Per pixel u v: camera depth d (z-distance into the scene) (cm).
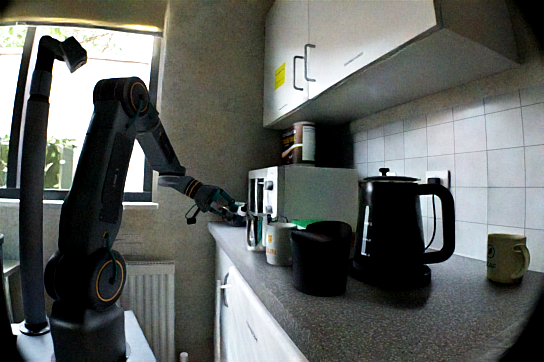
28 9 110.5
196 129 137.5
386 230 52.6
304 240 51.9
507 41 56.4
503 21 56.8
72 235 46.4
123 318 50.7
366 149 115.0
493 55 55.4
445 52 57.1
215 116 141.0
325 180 104.2
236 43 146.7
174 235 131.5
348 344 31.6
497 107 63.9
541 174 53.0
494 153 64.7
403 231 51.6
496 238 49.9
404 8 54.8
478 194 68.6
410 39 53.7
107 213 50.6
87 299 43.2
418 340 31.4
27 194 54.0
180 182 82.2
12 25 107.3
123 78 56.3
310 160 122.1
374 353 29.4
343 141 131.1
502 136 62.7
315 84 92.7
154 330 116.6
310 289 47.1
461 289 47.4
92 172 50.1
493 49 53.5
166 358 117.8
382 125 106.2
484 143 67.4
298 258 48.8
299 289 48.9
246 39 148.7
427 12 49.1
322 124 135.4
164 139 74.9
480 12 53.0
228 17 145.9
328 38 85.2
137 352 51.7
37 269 54.6
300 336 36.6
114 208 52.8
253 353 56.8
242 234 104.1
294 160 124.1
